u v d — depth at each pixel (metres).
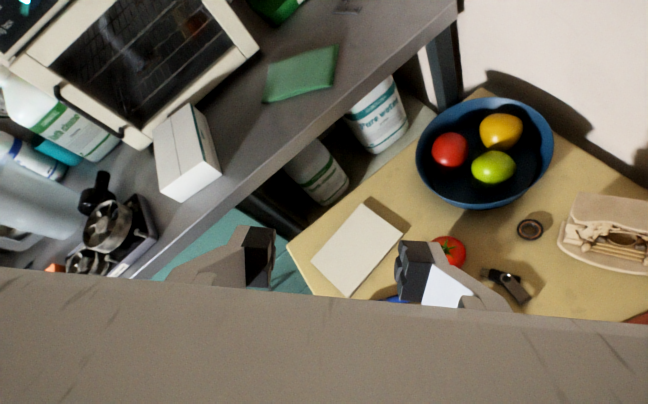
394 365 0.067
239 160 0.609
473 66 0.661
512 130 0.527
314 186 0.867
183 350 0.066
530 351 0.073
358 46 0.591
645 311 0.421
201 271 0.102
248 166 0.593
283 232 0.783
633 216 0.375
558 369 0.069
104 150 0.809
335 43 0.614
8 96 0.672
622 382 0.067
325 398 0.060
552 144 0.492
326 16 0.663
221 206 0.599
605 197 0.393
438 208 0.584
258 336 0.071
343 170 0.989
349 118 0.831
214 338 0.070
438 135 0.615
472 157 0.590
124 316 0.073
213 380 0.061
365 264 0.592
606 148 0.513
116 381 0.060
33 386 0.058
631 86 0.408
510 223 0.526
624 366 0.071
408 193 0.619
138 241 0.639
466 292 0.104
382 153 0.954
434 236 0.568
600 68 0.427
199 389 0.060
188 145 0.607
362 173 0.957
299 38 0.673
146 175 0.716
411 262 0.116
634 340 0.078
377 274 0.585
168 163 0.612
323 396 0.060
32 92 0.670
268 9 0.761
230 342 0.069
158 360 0.064
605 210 0.388
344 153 1.012
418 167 0.574
